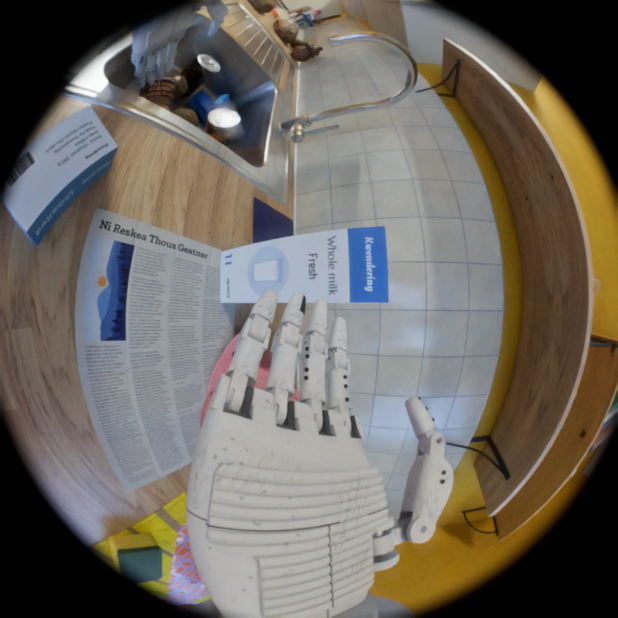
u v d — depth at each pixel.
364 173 0.342
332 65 0.302
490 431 0.242
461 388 0.285
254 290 0.203
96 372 0.075
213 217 0.206
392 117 0.283
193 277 0.187
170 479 0.109
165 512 0.075
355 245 0.157
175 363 0.161
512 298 0.232
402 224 0.323
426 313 0.318
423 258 0.313
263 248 0.195
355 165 0.347
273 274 0.192
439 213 0.287
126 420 0.092
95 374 0.074
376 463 0.368
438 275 0.303
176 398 0.155
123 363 0.104
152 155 0.101
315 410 0.077
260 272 0.198
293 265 0.182
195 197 0.173
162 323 0.150
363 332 0.374
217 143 0.177
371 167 0.333
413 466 0.063
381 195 0.334
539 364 0.143
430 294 0.313
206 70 0.113
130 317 0.116
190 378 0.177
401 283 0.336
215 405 0.051
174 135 0.114
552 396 0.086
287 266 0.185
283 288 0.188
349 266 0.161
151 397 0.126
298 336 0.105
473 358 0.275
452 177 0.258
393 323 0.348
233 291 0.216
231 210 0.235
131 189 0.095
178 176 0.142
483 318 0.264
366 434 0.380
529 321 0.191
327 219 0.388
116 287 0.101
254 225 0.285
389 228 0.336
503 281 0.236
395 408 0.350
